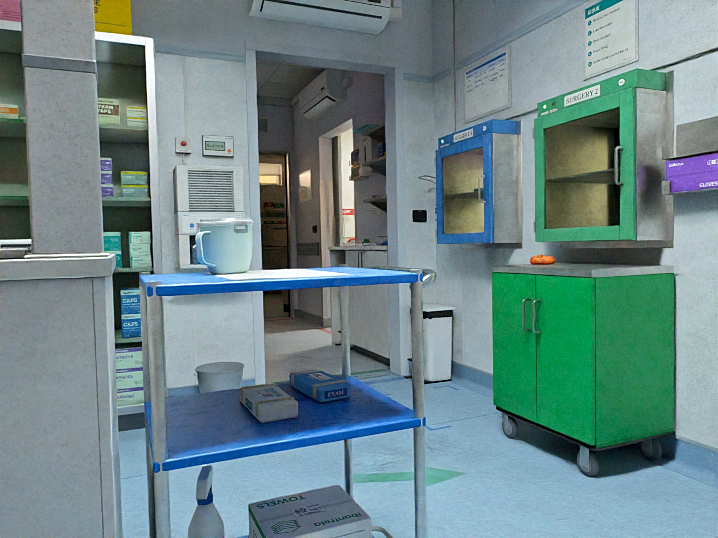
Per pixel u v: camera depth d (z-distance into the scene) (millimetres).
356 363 4193
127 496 2019
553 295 2174
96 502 849
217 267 1242
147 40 2675
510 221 3019
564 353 2131
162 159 3117
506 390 2466
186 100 3157
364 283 1098
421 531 1169
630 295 2076
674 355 2209
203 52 3182
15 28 2456
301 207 6670
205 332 3239
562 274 2128
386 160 3843
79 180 831
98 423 848
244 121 3295
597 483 2038
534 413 2301
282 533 1195
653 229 2189
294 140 6831
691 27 2094
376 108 4649
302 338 5383
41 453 817
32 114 804
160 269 2729
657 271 2130
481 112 3302
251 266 3337
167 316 3151
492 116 3221
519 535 1690
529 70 2919
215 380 2958
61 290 821
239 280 1027
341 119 5381
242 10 3271
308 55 3435
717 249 2034
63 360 825
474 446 2435
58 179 820
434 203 3838
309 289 6502
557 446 2413
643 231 2167
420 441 1161
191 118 3173
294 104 6733
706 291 2078
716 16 2006
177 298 3171
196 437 1070
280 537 1179
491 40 3203
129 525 1806
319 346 4936
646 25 2270
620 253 2430
